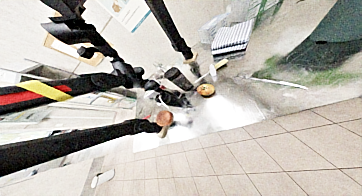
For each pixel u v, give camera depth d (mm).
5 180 2458
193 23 1074
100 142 170
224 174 733
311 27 234
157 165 1114
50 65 1083
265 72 241
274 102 198
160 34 1089
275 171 601
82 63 1162
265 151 673
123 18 869
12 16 691
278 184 570
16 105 108
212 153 854
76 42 242
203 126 261
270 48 268
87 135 157
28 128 1428
